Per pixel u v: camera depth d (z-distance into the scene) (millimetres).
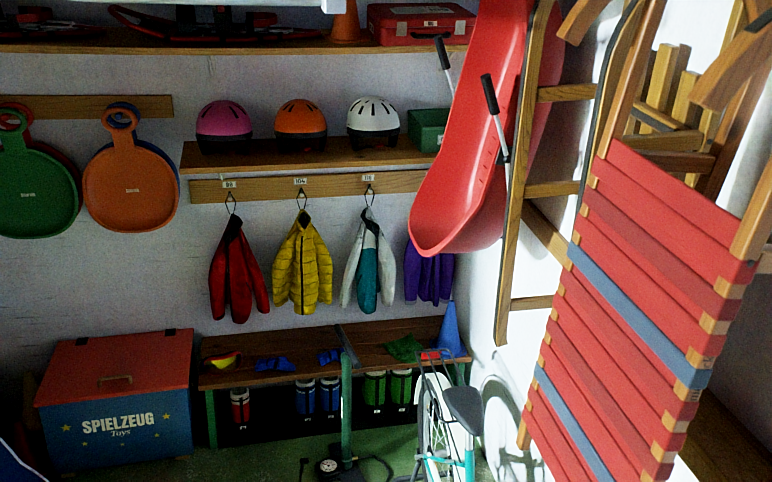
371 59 2509
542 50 1627
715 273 872
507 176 1705
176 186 2438
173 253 2714
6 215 2399
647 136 1234
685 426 941
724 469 1188
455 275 2992
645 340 992
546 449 1271
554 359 1247
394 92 2581
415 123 2500
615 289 1066
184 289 2795
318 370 2705
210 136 2286
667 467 969
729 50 720
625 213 1057
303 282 2698
